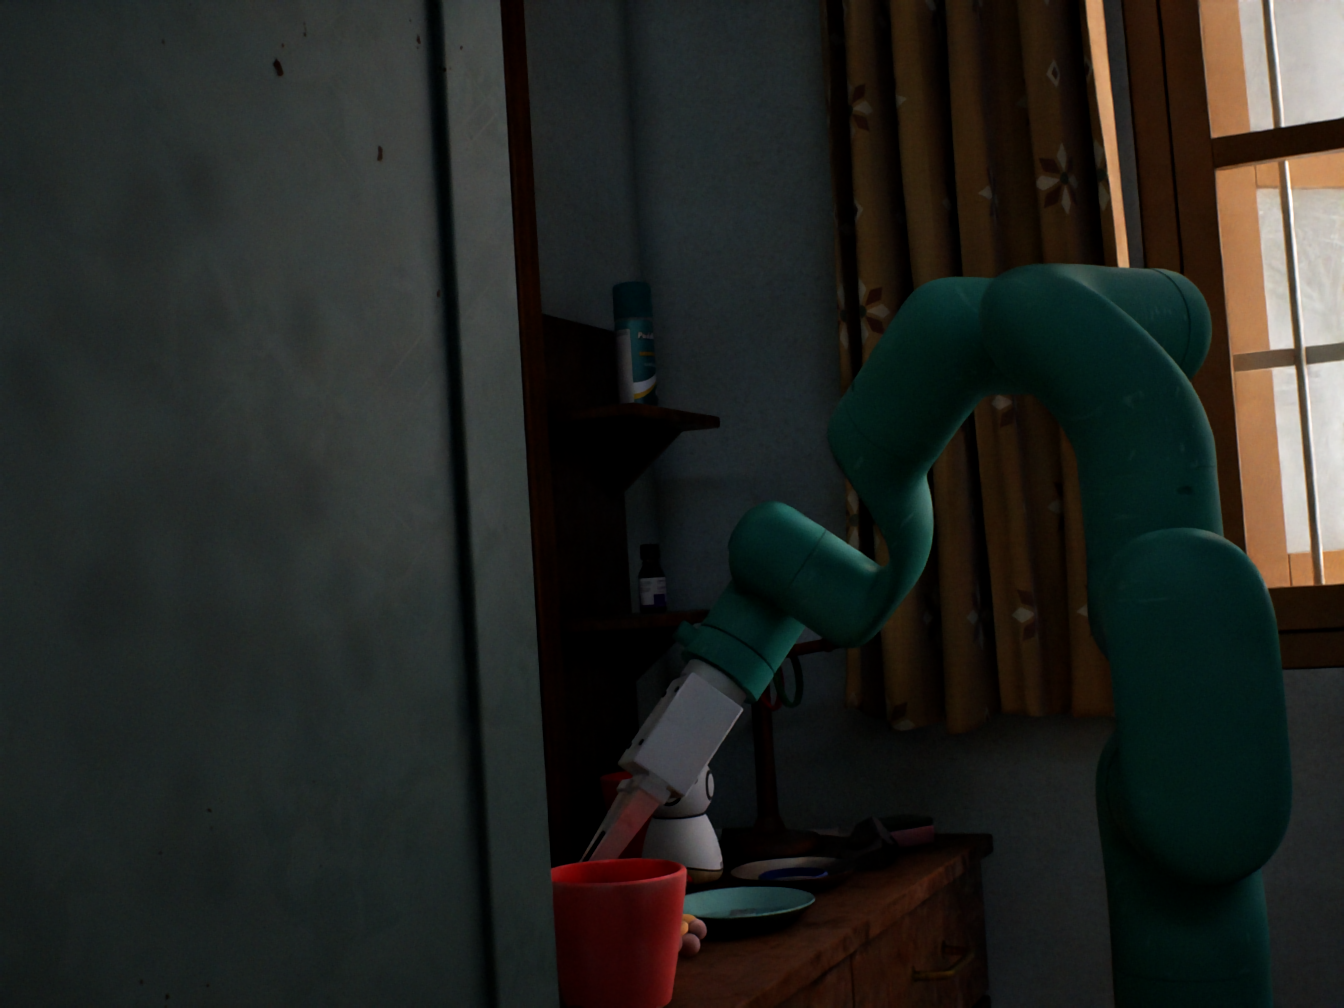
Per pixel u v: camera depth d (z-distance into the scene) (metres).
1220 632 0.900
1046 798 1.951
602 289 2.081
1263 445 1.870
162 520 0.561
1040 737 1.956
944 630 1.859
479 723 0.728
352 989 0.635
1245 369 1.928
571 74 2.051
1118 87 1.935
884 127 1.949
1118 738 0.921
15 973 0.487
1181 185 1.905
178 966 0.550
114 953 0.524
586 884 1.137
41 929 0.497
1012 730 1.970
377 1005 0.649
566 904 1.145
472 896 0.718
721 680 1.353
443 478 0.725
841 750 2.060
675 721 1.331
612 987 1.141
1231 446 1.875
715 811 2.130
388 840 0.665
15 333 0.508
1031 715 1.825
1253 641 0.901
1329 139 1.837
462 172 0.751
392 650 0.679
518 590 0.766
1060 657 1.894
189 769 0.563
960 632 1.851
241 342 0.607
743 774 2.115
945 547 1.857
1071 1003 1.931
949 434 1.192
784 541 1.304
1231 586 0.904
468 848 0.718
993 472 1.858
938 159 1.900
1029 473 1.906
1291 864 1.832
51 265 0.524
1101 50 1.854
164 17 0.582
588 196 2.067
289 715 0.615
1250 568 0.913
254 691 0.598
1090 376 0.989
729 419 2.135
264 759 0.600
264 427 0.615
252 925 0.586
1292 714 1.836
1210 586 0.903
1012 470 1.841
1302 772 1.830
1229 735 0.896
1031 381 1.028
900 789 2.027
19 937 0.489
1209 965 0.959
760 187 2.125
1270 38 1.913
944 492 1.859
